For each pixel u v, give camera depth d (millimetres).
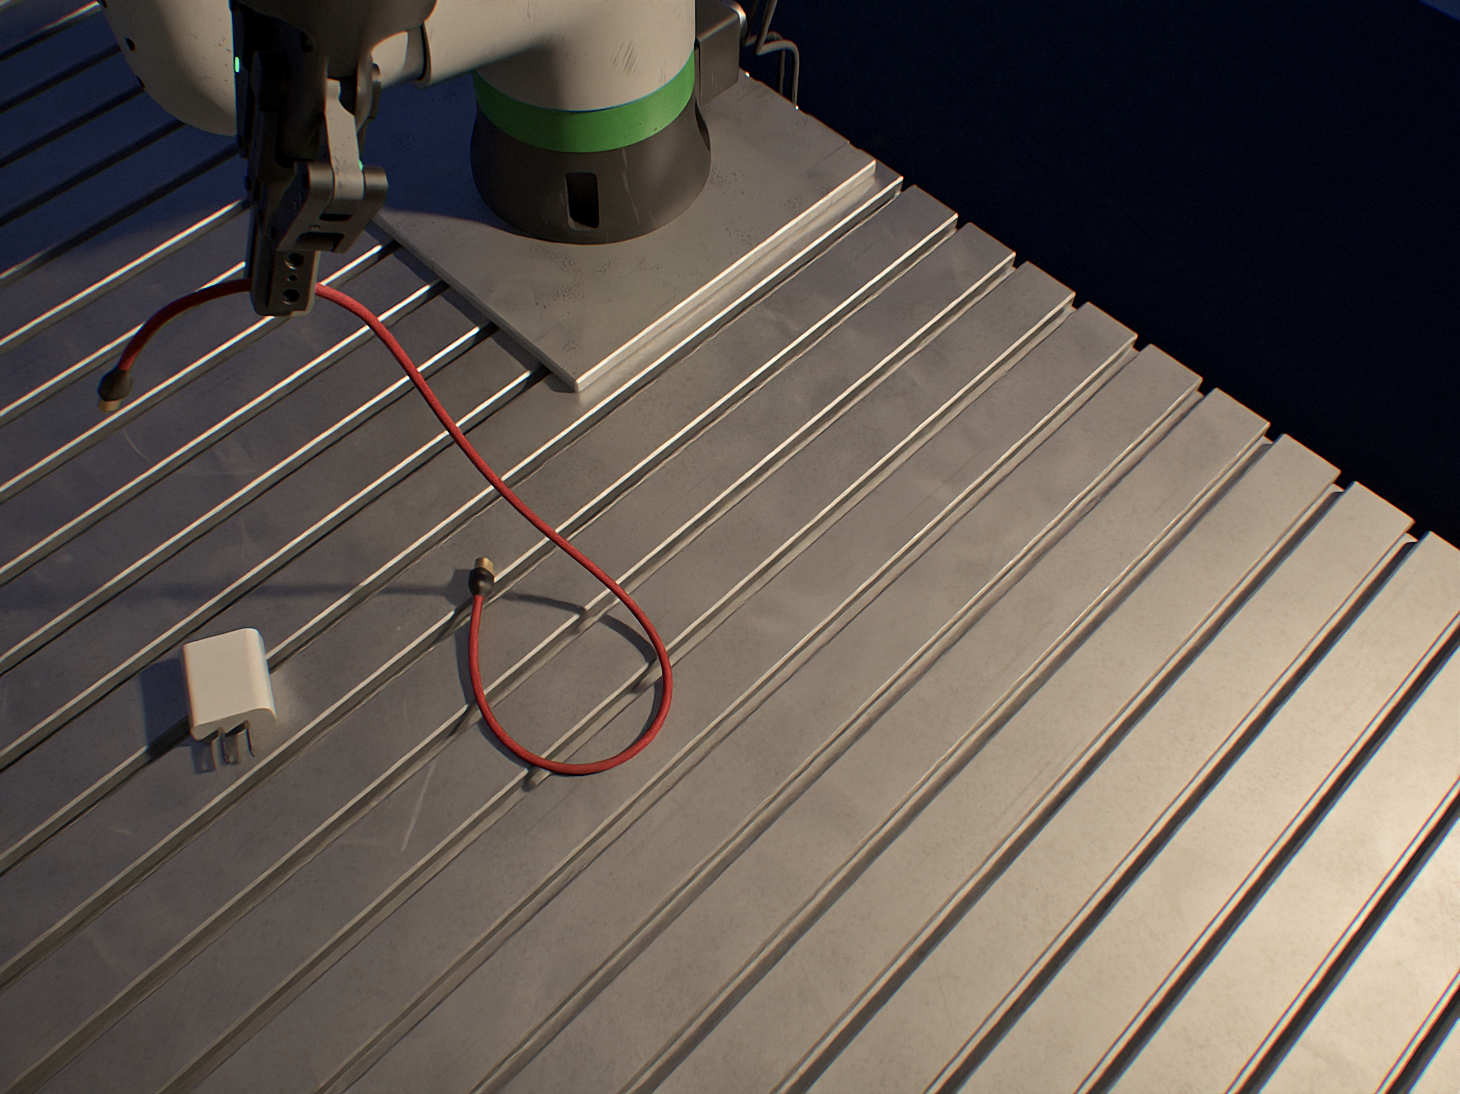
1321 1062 594
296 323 805
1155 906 629
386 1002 599
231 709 650
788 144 878
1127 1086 587
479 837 640
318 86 412
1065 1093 585
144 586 708
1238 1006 606
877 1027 598
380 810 646
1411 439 1704
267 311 502
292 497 739
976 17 2125
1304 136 1996
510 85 748
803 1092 583
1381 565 744
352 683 681
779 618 706
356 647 692
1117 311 1807
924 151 1963
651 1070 598
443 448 773
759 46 900
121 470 746
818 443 766
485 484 746
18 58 924
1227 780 663
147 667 684
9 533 723
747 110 895
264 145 443
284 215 442
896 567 737
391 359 792
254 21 440
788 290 826
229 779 653
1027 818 663
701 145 841
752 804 651
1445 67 2085
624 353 790
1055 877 635
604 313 799
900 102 2017
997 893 631
